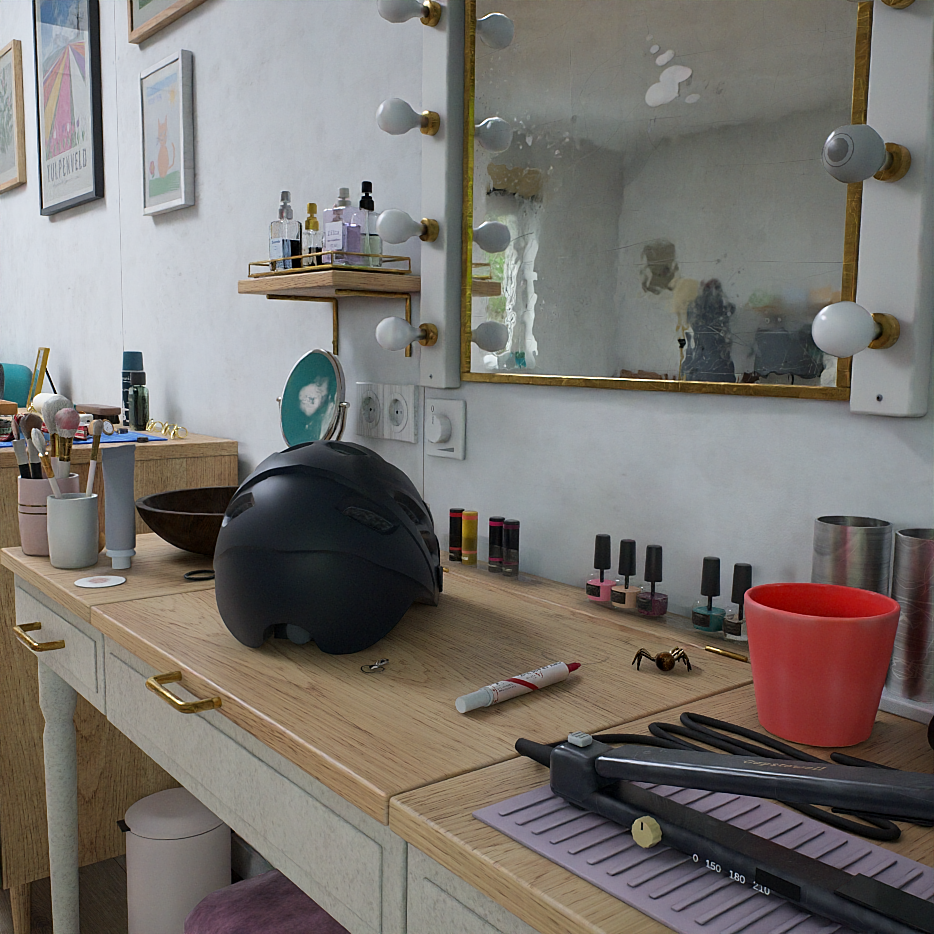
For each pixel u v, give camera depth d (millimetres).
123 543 1205
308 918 1006
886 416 864
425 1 1268
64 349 2680
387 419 1455
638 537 1099
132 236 2237
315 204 1503
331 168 1555
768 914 479
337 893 685
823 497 917
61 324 2688
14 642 1634
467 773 642
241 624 897
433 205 1305
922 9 788
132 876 1637
